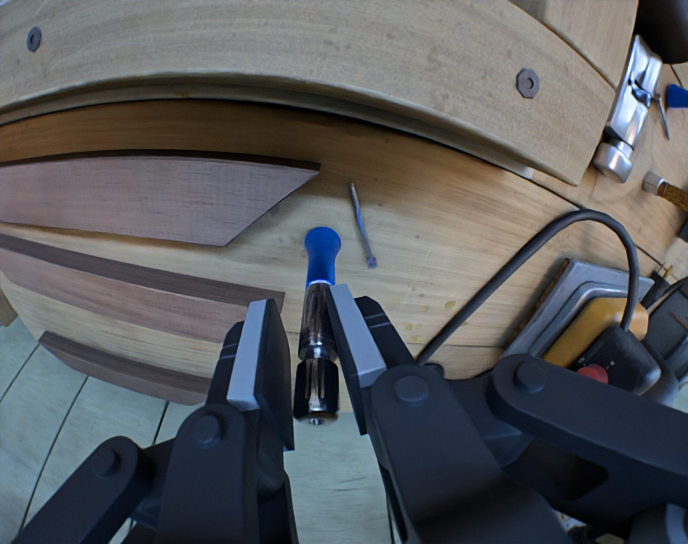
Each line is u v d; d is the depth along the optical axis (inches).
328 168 4.07
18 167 2.28
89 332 6.47
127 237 4.47
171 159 3.04
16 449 3.63
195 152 3.44
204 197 3.47
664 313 7.78
